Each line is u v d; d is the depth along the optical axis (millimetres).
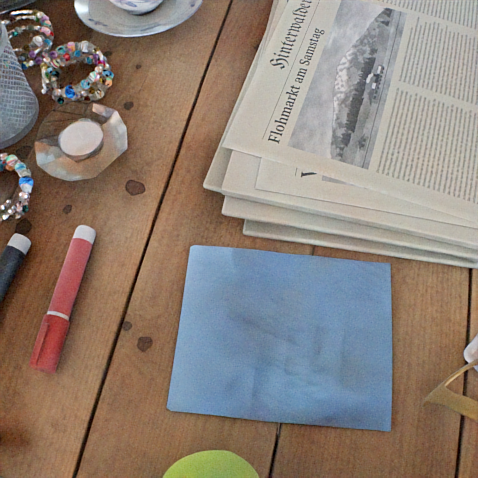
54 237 430
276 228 428
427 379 380
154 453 356
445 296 409
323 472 351
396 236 412
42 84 483
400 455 356
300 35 496
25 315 400
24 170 430
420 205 413
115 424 365
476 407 280
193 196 448
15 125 479
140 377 380
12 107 489
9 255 404
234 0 561
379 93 464
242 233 433
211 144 472
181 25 542
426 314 402
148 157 466
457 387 377
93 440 360
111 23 530
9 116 484
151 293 409
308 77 471
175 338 394
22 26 530
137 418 367
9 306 403
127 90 501
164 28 514
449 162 432
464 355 386
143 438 361
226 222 437
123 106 492
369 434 363
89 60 511
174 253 425
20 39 537
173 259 422
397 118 452
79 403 371
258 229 428
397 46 492
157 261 421
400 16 513
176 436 362
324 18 508
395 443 359
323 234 426
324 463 354
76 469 354
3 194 449
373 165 429
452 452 356
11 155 433
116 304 405
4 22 517
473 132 446
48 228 434
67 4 561
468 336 397
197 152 468
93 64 517
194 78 508
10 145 473
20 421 364
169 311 403
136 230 434
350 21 507
